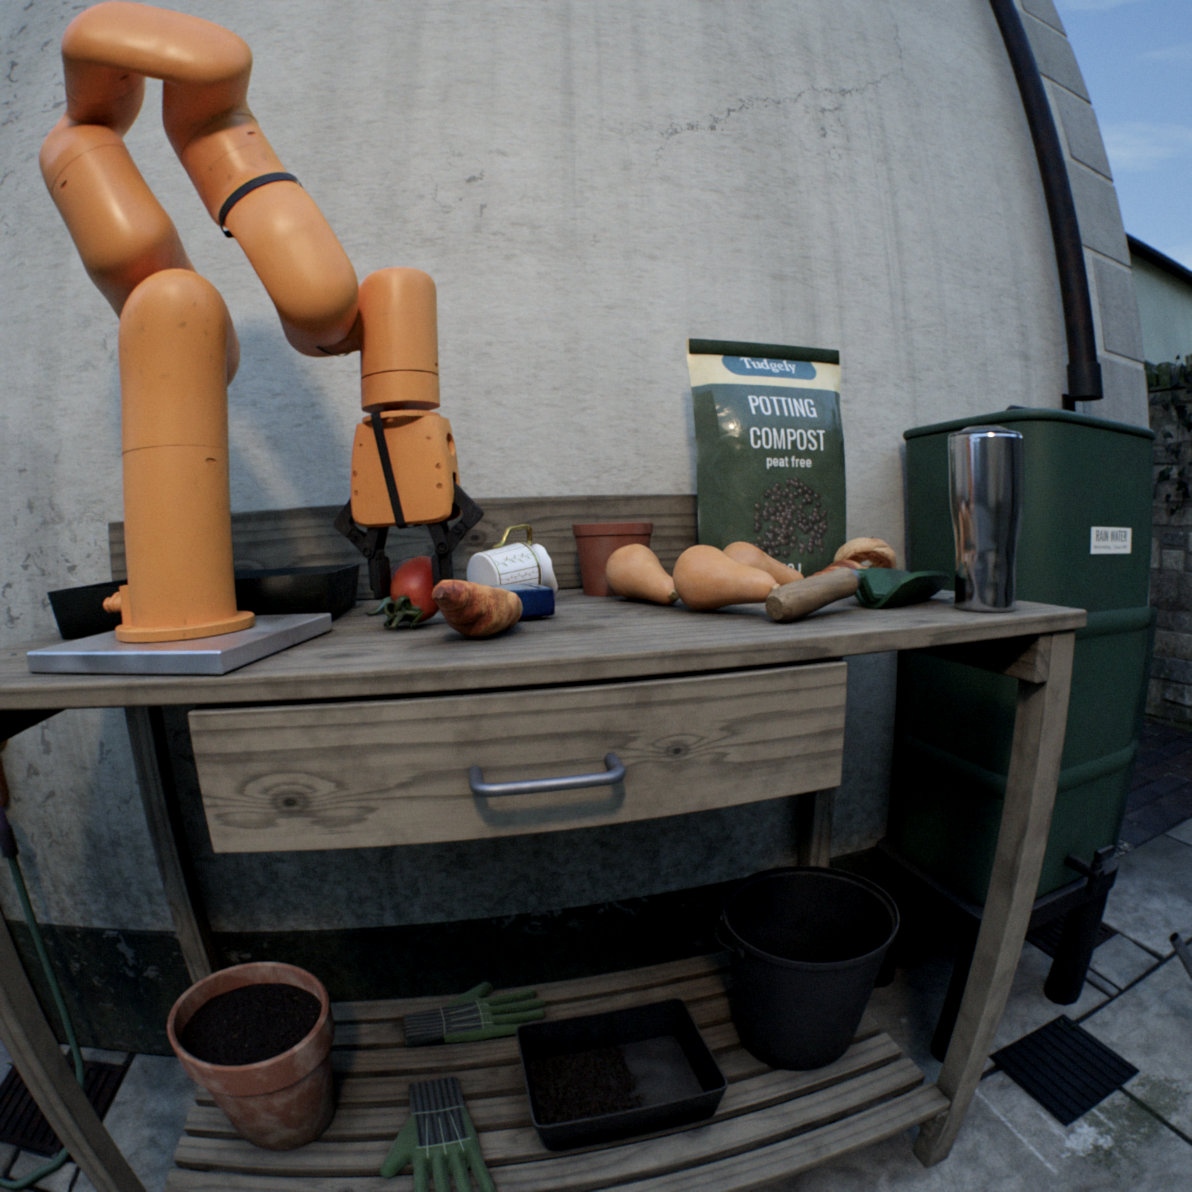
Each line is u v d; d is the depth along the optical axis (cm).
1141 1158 53.5
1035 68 98.3
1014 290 112.4
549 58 86.2
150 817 80.8
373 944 96.6
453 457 57.7
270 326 82.8
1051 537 77.4
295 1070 59.3
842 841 115.9
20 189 67.5
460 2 81.1
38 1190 48.2
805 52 95.9
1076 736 83.1
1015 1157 64.4
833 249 101.6
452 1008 91.9
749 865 111.4
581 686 45.7
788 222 99.1
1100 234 117.8
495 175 87.4
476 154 86.2
